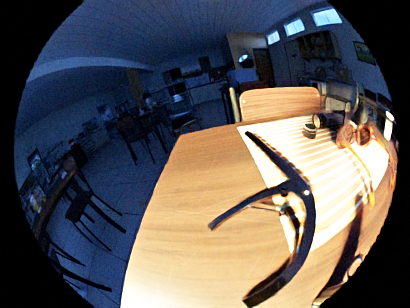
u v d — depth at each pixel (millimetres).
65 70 722
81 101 3262
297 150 158
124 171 1809
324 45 777
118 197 1243
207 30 2553
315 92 317
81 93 2759
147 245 91
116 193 1322
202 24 2095
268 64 3578
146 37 1963
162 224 115
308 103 341
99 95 4485
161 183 180
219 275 59
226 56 4356
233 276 56
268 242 73
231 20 1956
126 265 487
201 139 282
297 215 81
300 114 278
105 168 2171
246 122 308
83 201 592
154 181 1395
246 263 63
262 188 127
